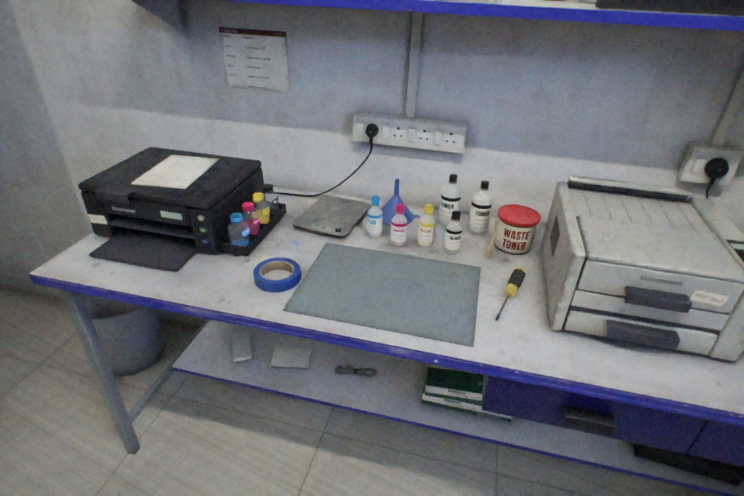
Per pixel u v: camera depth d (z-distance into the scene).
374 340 0.957
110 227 1.238
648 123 1.211
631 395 0.864
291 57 1.348
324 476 1.502
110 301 1.887
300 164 1.522
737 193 1.246
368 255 1.224
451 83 1.278
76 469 1.496
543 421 1.013
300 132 1.464
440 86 1.290
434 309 1.043
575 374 0.895
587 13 0.885
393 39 1.256
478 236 1.333
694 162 1.201
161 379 1.636
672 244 0.924
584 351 0.949
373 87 1.336
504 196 1.409
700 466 1.354
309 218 1.355
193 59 1.424
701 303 0.876
